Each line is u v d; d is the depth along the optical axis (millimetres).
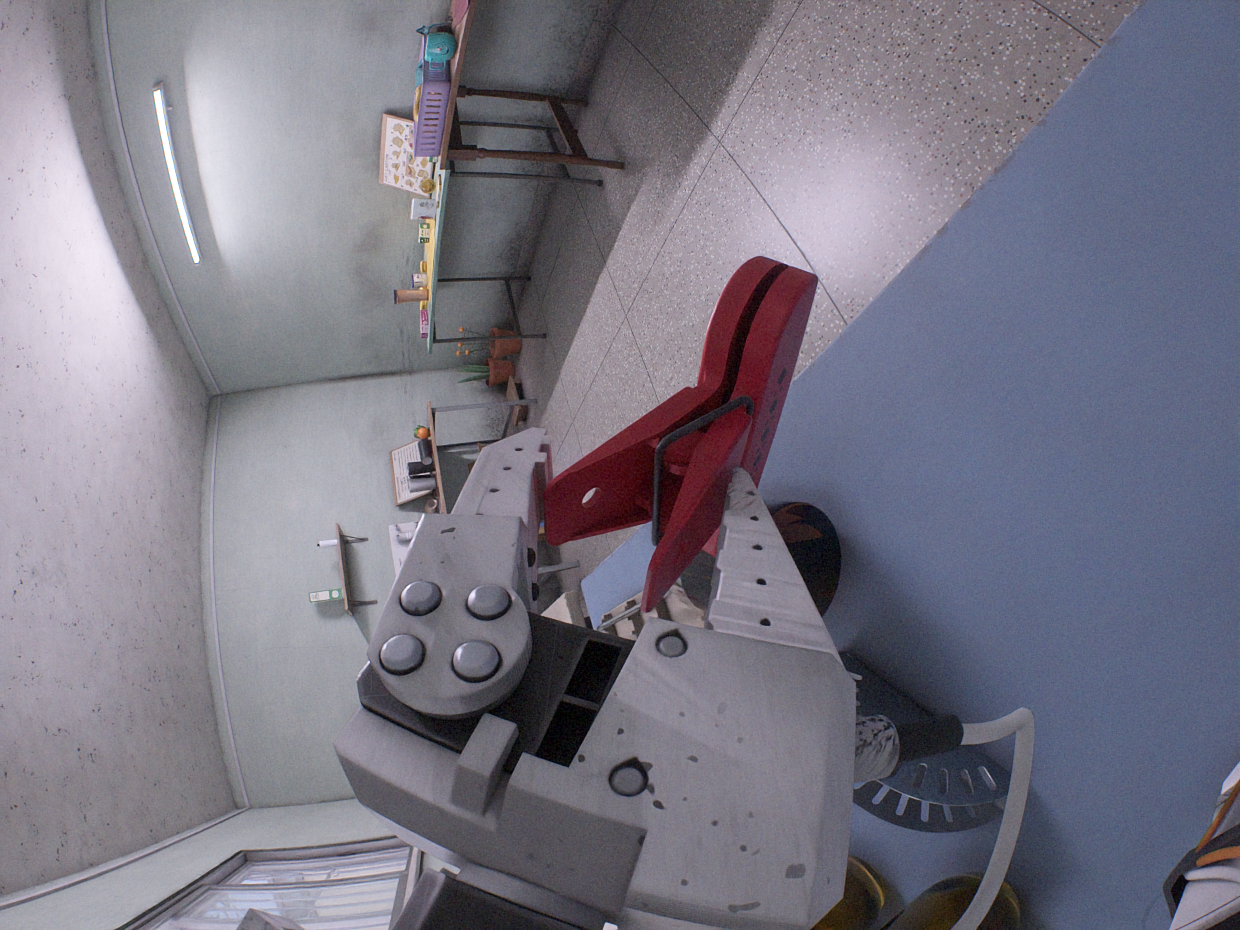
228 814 1930
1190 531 107
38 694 784
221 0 994
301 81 1591
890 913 240
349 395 3708
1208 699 87
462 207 2715
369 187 2337
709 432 119
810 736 53
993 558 202
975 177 715
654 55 1607
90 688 1139
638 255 1978
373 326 3368
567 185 2585
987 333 193
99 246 1397
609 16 1809
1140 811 104
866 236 1002
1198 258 88
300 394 3553
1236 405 84
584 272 2504
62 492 1212
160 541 2158
